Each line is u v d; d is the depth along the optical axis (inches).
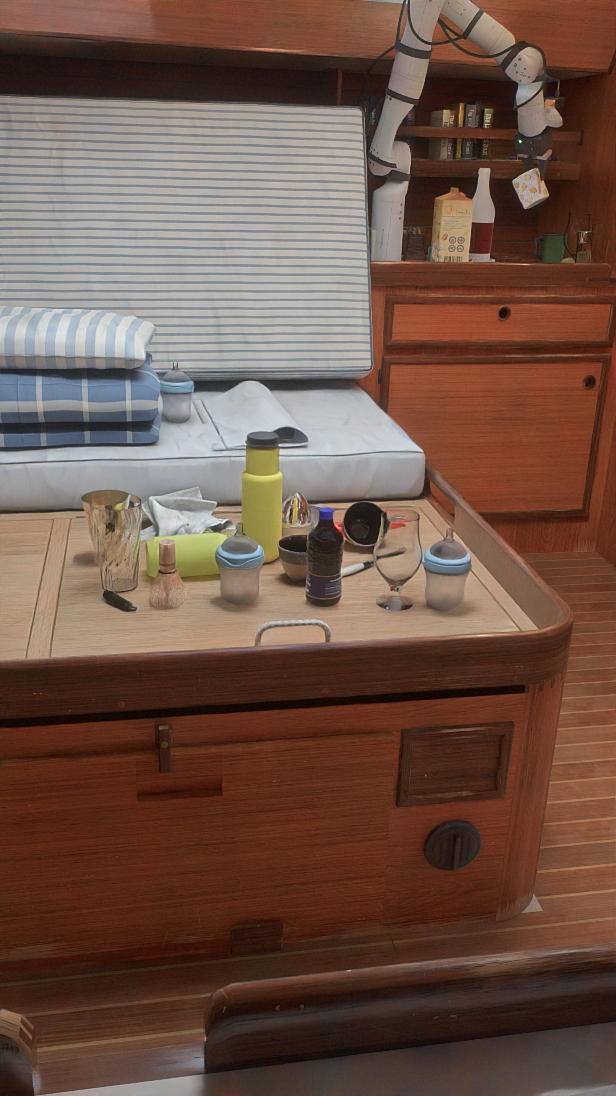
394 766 56.37
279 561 70.55
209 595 64.79
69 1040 53.25
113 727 52.26
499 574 67.84
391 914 60.69
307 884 57.56
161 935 57.19
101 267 94.43
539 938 61.14
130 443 81.05
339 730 54.77
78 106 94.10
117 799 53.06
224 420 87.95
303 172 97.60
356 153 98.67
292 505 73.21
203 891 56.46
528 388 112.58
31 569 68.14
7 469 76.92
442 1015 16.26
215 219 96.19
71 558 70.10
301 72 122.48
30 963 57.42
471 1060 16.23
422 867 59.65
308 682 53.23
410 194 130.04
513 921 62.45
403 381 109.73
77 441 79.32
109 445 80.31
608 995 16.75
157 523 73.75
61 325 78.53
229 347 96.72
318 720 54.28
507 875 61.12
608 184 115.78
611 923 62.50
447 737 55.63
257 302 97.06
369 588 66.50
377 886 58.52
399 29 97.45
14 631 59.29
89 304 94.34
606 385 113.77
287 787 54.64
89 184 94.11
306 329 97.91
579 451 116.76
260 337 97.17
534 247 119.70
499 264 106.29
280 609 63.06
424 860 59.46
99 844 53.99
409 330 107.60
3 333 76.53
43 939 55.85
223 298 96.46
